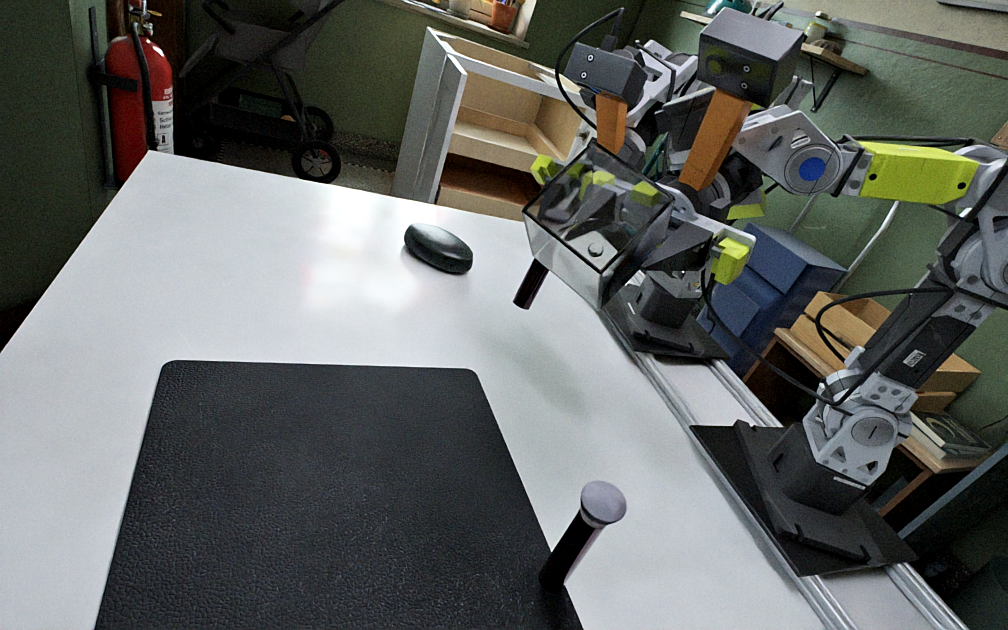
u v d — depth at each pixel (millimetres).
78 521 378
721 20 392
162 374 505
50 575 346
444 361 668
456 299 803
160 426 458
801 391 2092
